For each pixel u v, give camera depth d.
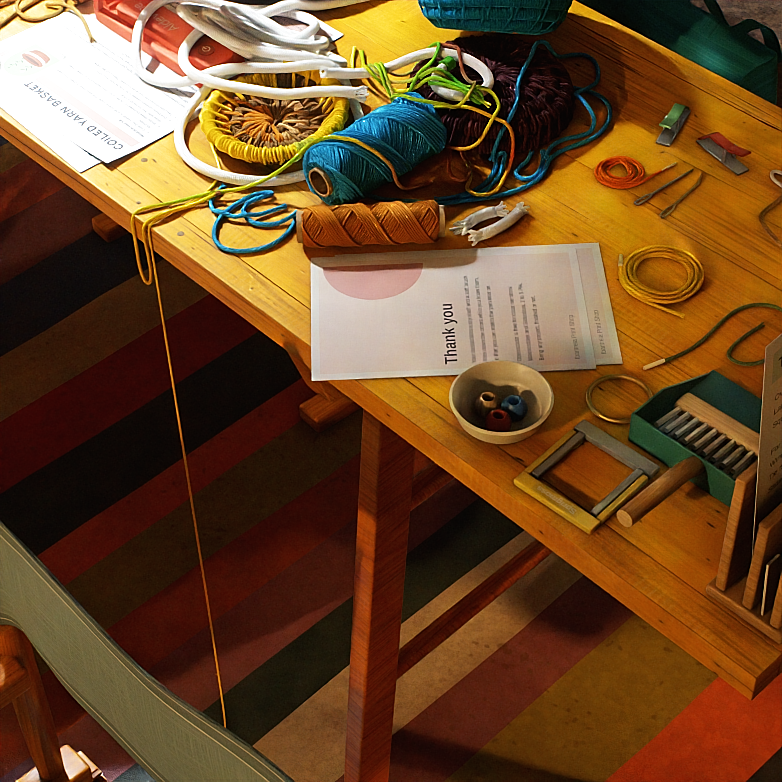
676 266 1.365
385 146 1.400
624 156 1.460
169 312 2.448
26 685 1.247
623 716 1.957
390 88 1.501
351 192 1.389
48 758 1.351
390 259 1.375
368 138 1.397
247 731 1.954
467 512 2.175
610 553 1.162
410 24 1.611
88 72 1.565
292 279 1.364
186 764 1.061
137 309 2.454
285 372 2.358
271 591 2.094
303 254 1.384
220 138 1.451
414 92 1.442
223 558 2.131
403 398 1.269
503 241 1.390
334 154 1.383
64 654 1.132
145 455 2.256
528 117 1.458
